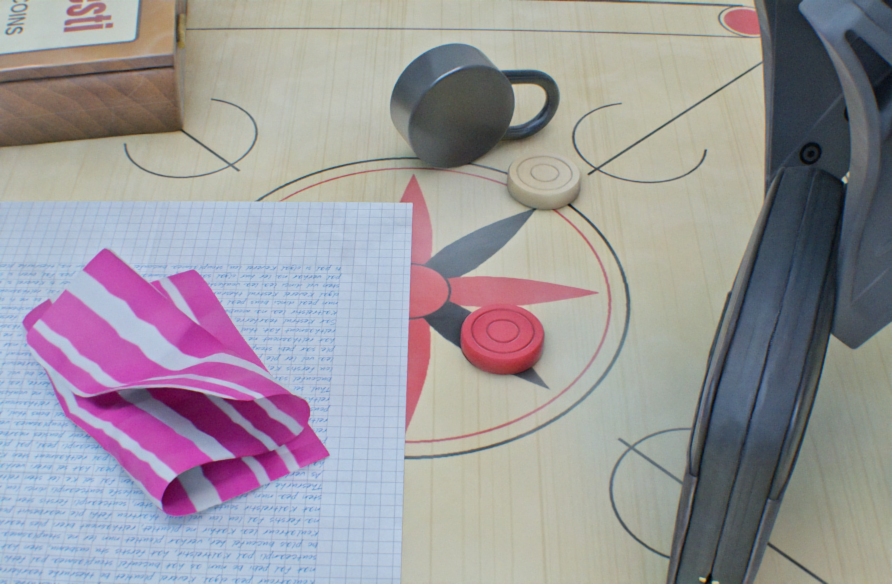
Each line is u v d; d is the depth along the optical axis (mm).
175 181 587
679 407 494
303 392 497
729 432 366
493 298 536
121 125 607
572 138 613
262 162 597
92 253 552
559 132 616
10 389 495
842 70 354
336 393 497
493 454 477
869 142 362
